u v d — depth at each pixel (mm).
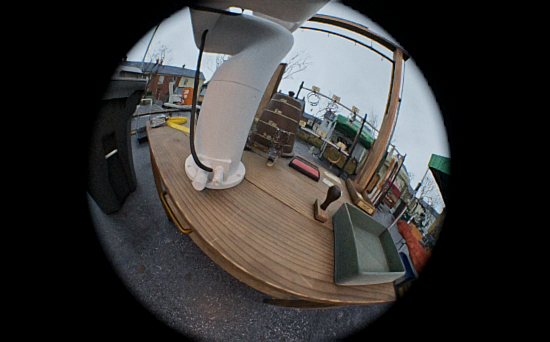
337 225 171
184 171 168
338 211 197
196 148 154
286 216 177
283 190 239
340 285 71
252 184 218
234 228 126
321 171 466
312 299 62
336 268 95
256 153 358
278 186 245
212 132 137
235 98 120
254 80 114
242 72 100
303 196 246
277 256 110
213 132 137
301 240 142
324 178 401
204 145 146
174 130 292
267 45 79
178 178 148
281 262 104
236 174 207
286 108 355
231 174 196
